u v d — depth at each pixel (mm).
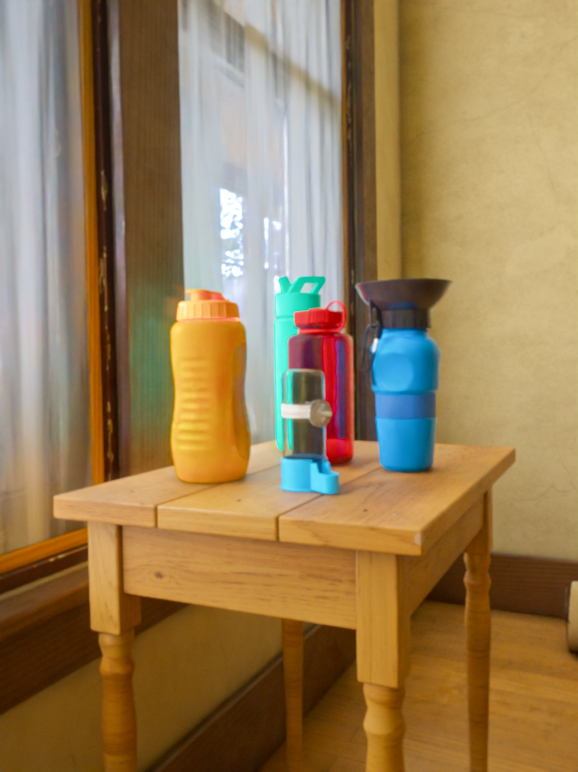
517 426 2087
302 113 1602
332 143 1762
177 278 1071
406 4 2173
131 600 786
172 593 744
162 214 1036
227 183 6774
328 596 667
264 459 1004
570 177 1996
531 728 1449
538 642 1878
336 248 1791
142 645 1026
